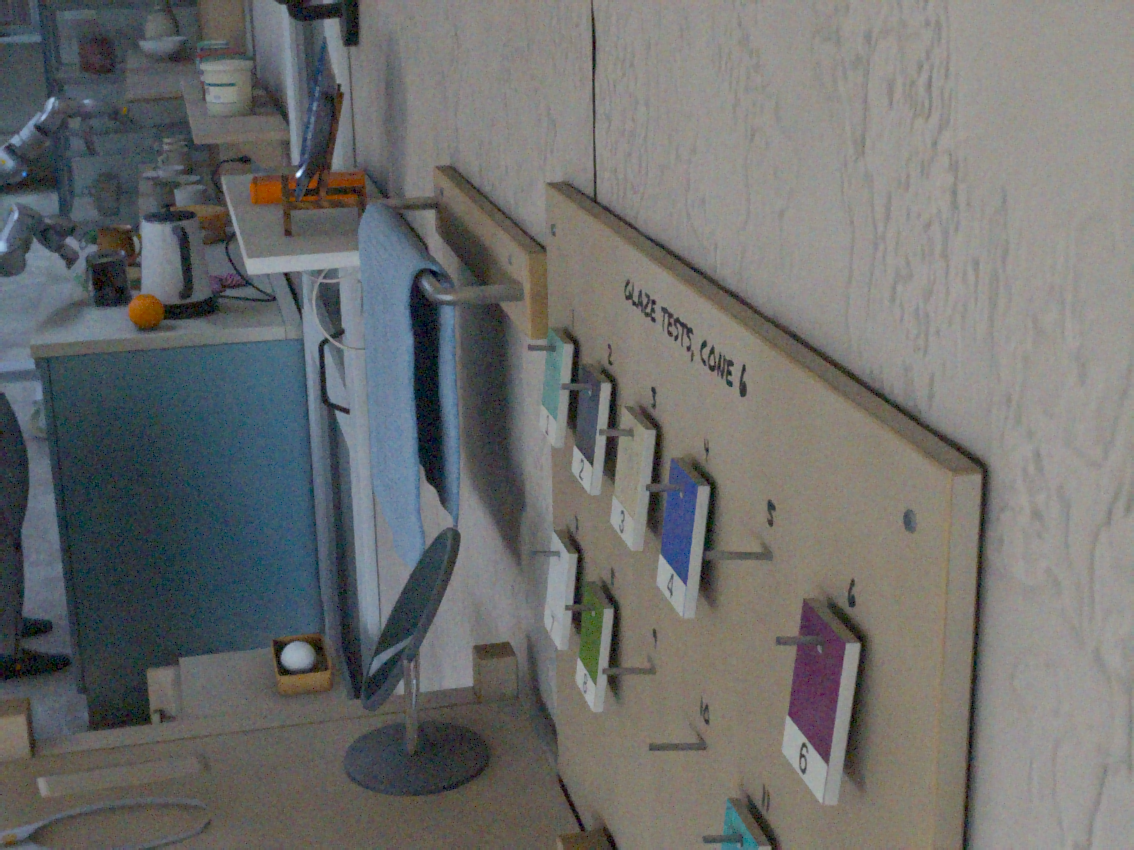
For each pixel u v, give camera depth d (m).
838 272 0.779
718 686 0.951
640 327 1.045
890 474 0.692
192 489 3.824
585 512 1.234
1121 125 0.540
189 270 3.769
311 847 1.306
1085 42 0.557
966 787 0.694
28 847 1.308
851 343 0.770
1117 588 0.562
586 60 1.187
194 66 5.432
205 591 3.900
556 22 1.264
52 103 4.162
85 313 3.907
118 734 1.486
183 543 3.855
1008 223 0.616
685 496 0.930
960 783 0.681
